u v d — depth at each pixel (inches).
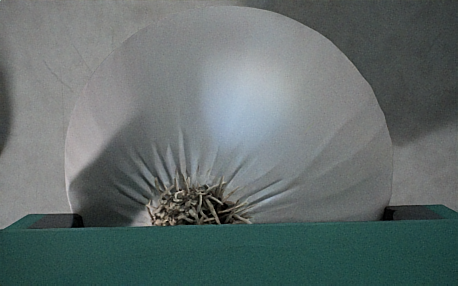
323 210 4.21
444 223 2.85
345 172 4.29
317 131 4.14
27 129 7.18
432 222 2.88
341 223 2.94
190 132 3.94
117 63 4.62
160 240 2.67
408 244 2.51
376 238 2.61
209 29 4.43
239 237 2.68
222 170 3.86
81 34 6.60
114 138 4.24
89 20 6.53
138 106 4.18
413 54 6.27
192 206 3.77
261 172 3.93
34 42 6.71
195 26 4.50
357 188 4.40
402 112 6.55
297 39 4.50
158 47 4.43
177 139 3.94
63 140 7.18
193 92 4.07
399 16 6.13
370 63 6.36
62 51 6.71
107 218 4.36
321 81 4.32
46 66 6.81
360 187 4.42
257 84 4.10
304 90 4.20
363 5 6.12
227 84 4.07
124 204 4.15
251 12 4.70
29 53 6.77
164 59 4.31
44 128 7.14
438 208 4.73
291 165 4.01
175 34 4.48
